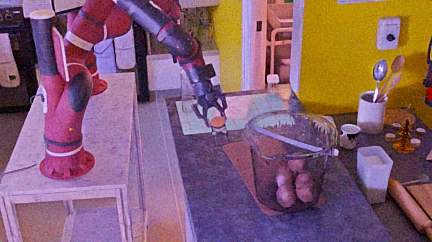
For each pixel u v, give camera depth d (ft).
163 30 6.695
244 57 12.650
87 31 7.347
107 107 8.897
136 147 10.636
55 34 6.430
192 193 6.928
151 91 16.268
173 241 11.203
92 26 7.352
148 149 14.140
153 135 14.727
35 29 6.501
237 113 8.666
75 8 8.754
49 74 6.748
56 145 7.093
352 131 8.489
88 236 10.062
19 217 11.852
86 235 10.085
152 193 12.565
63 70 6.513
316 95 9.167
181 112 8.709
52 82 6.796
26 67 15.039
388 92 9.407
